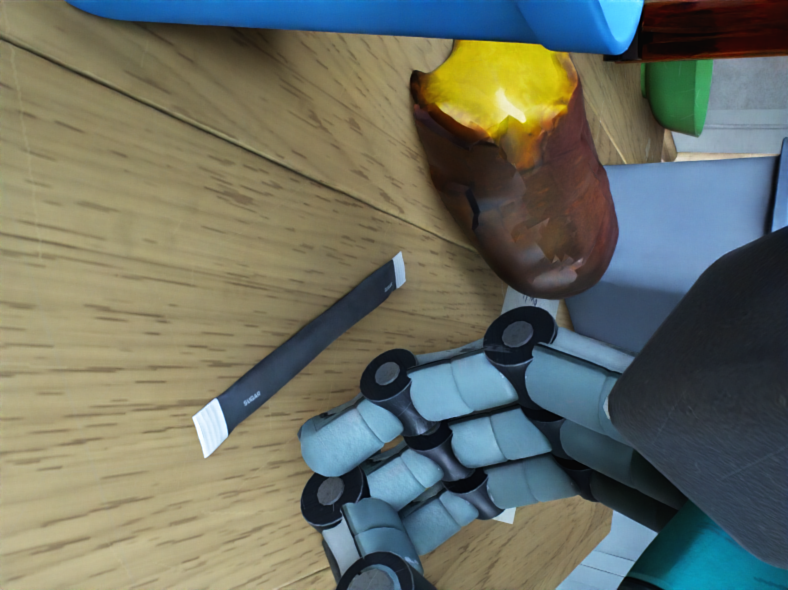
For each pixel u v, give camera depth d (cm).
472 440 14.8
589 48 9.7
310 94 20.2
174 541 17.3
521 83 23.8
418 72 24.5
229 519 19.1
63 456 14.2
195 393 17.4
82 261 14.1
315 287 21.5
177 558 17.5
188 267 16.7
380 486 15.2
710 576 8.2
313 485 15.7
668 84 59.1
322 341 20.9
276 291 19.8
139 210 15.2
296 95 19.6
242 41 17.5
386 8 9.9
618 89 55.5
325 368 22.5
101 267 14.5
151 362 16.0
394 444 27.5
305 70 19.8
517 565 45.1
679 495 12.1
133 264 15.2
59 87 13.2
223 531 18.9
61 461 14.2
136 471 16.0
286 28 11.8
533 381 12.6
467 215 26.7
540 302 42.9
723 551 8.3
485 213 26.6
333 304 22.5
